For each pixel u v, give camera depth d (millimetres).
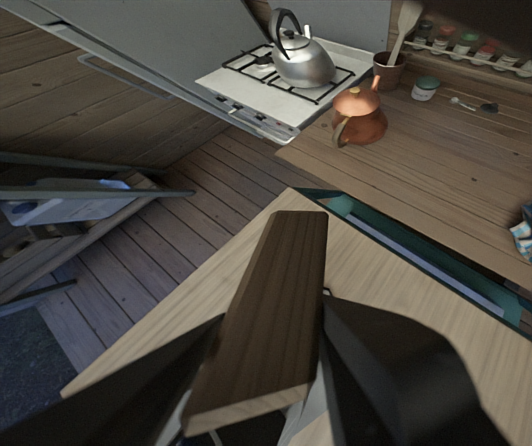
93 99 832
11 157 724
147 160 1170
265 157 1348
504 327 280
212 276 319
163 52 561
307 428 230
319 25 647
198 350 57
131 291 915
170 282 935
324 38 699
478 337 274
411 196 387
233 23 661
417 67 599
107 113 896
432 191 393
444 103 544
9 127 706
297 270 81
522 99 523
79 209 805
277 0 632
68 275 954
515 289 809
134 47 508
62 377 760
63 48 695
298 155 446
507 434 227
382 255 334
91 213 852
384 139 471
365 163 434
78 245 860
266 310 67
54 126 791
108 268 970
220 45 671
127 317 861
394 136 476
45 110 747
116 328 840
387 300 299
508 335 275
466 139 470
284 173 1274
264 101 548
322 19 614
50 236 789
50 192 653
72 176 934
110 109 895
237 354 56
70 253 842
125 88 892
